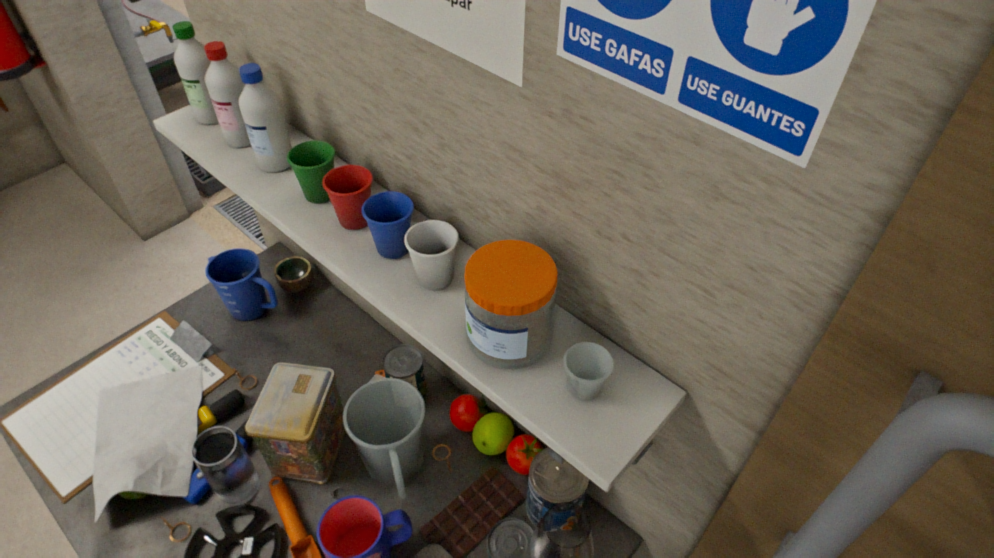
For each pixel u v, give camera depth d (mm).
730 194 545
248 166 976
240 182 949
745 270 578
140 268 2495
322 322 1267
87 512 992
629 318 729
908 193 424
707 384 698
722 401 696
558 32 577
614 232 669
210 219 2700
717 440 739
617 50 541
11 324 2287
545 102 636
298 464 999
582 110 608
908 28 390
